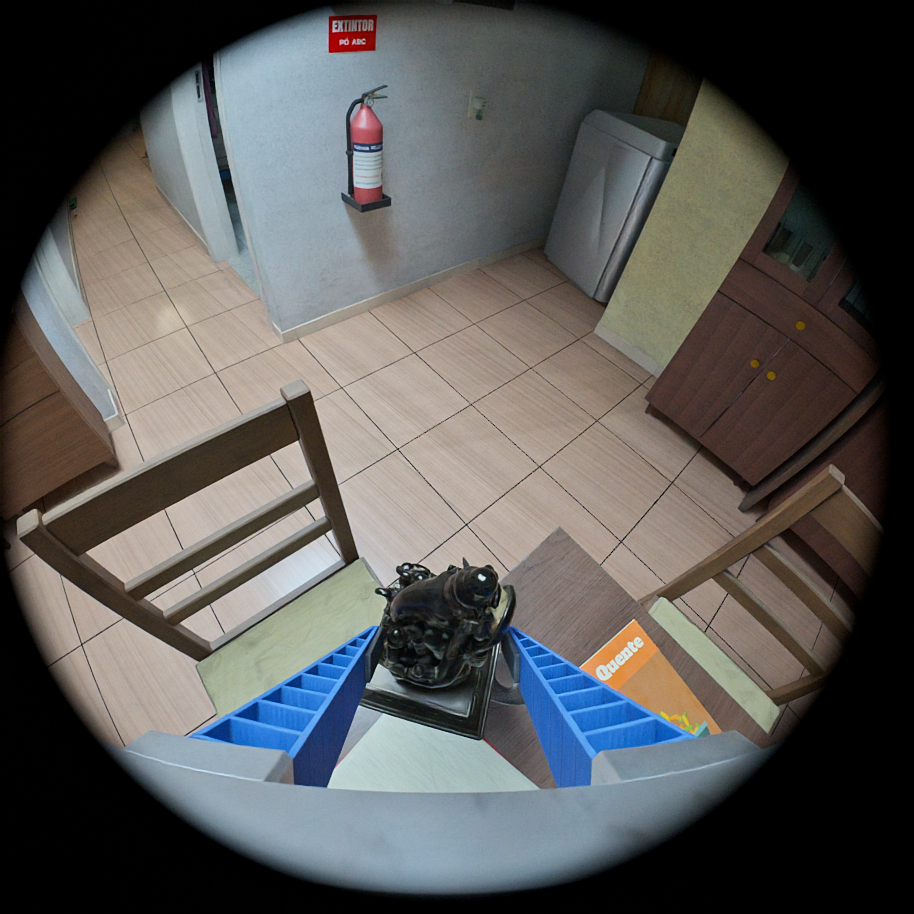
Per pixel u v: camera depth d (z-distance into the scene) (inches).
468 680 8.09
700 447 71.93
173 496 19.69
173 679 41.70
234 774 2.09
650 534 59.88
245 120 46.07
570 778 2.90
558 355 82.95
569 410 73.75
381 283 82.90
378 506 58.05
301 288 70.77
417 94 58.67
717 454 65.41
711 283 64.86
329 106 51.78
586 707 3.69
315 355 75.39
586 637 21.66
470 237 91.17
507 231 98.43
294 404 21.07
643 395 78.53
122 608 21.10
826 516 23.11
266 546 52.74
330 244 68.55
